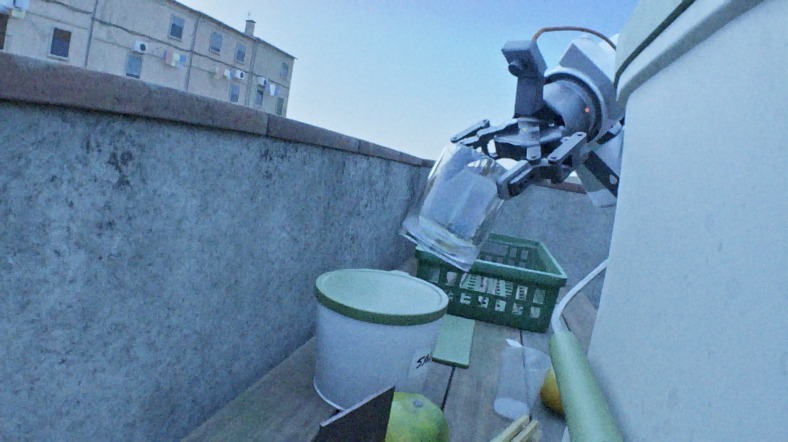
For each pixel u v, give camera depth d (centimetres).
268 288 48.3
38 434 19.5
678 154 11.9
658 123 13.9
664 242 12.6
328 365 39.8
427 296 43.1
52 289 20.7
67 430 21.9
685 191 11.2
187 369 35.2
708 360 8.5
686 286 10.4
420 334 38.1
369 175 77.6
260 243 44.9
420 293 43.8
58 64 17.6
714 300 8.7
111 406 26.0
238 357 44.1
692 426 8.4
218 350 40.0
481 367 53.4
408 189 113.9
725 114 8.7
